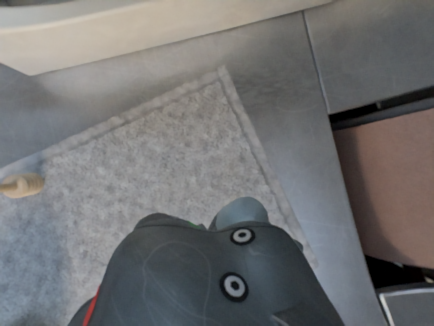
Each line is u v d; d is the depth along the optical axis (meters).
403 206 0.292
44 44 0.224
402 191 0.290
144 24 0.229
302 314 0.074
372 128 0.297
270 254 0.084
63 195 0.273
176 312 0.066
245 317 0.070
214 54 0.280
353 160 0.320
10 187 0.237
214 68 0.280
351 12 0.283
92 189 0.273
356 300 0.284
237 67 0.281
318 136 0.283
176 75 0.279
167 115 0.274
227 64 0.280
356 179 0.322
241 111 0.276
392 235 0.304
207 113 0.275
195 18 0.240
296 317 0.072
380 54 0.284
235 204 0.133
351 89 0.283
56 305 0.272
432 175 0.277
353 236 0.284
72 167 0.273
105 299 0.078
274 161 0.282
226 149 0.276
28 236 0.272
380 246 0.317
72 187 0.273
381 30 0.284
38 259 0.272
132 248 0.085
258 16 0.268
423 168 0.279
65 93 0.277
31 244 0.272
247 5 0.241
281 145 0.282
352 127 0.313
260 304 0.074
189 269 0.076
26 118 0.276
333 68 0.283
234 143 0.276
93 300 0.091
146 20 0.224
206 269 0.077
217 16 0.247
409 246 0.296
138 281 0.075
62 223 0.273
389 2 0.284
